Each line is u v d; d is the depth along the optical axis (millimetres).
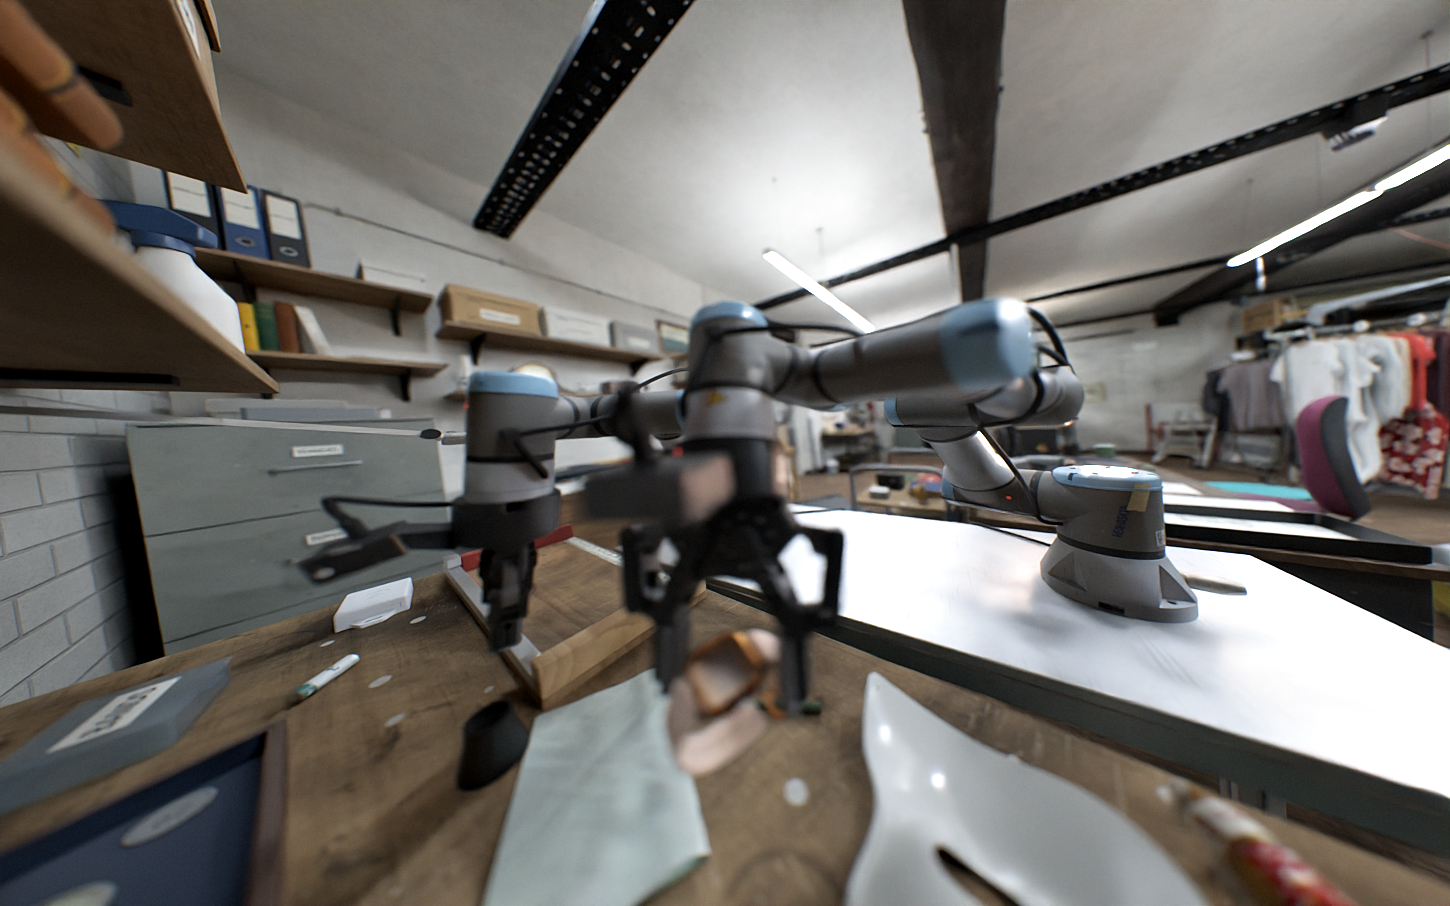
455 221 1576
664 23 843
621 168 1614
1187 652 289
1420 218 2100
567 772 212
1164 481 1273
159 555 664
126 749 250
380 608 415
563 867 166
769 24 1062
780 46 1127
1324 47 1240
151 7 236
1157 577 337
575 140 1167
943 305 4055
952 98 1151
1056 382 258
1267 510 815
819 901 150
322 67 1107
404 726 255
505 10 987
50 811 209
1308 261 3345
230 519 729
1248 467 3625
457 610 422
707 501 105
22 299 142
